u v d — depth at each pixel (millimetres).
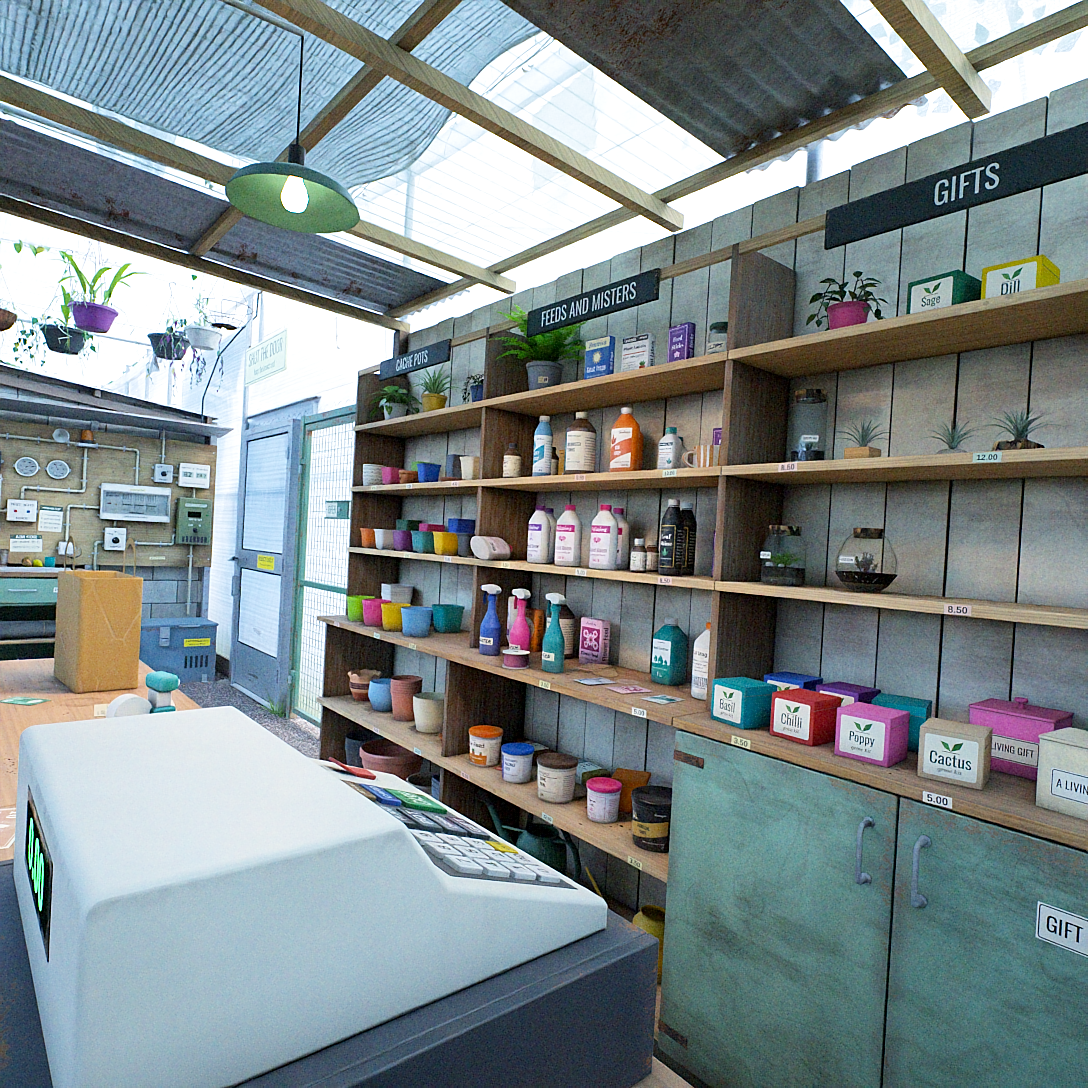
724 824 1656
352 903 409
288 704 4982
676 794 1766
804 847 1503
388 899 424
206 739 574
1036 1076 1177
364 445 3598
